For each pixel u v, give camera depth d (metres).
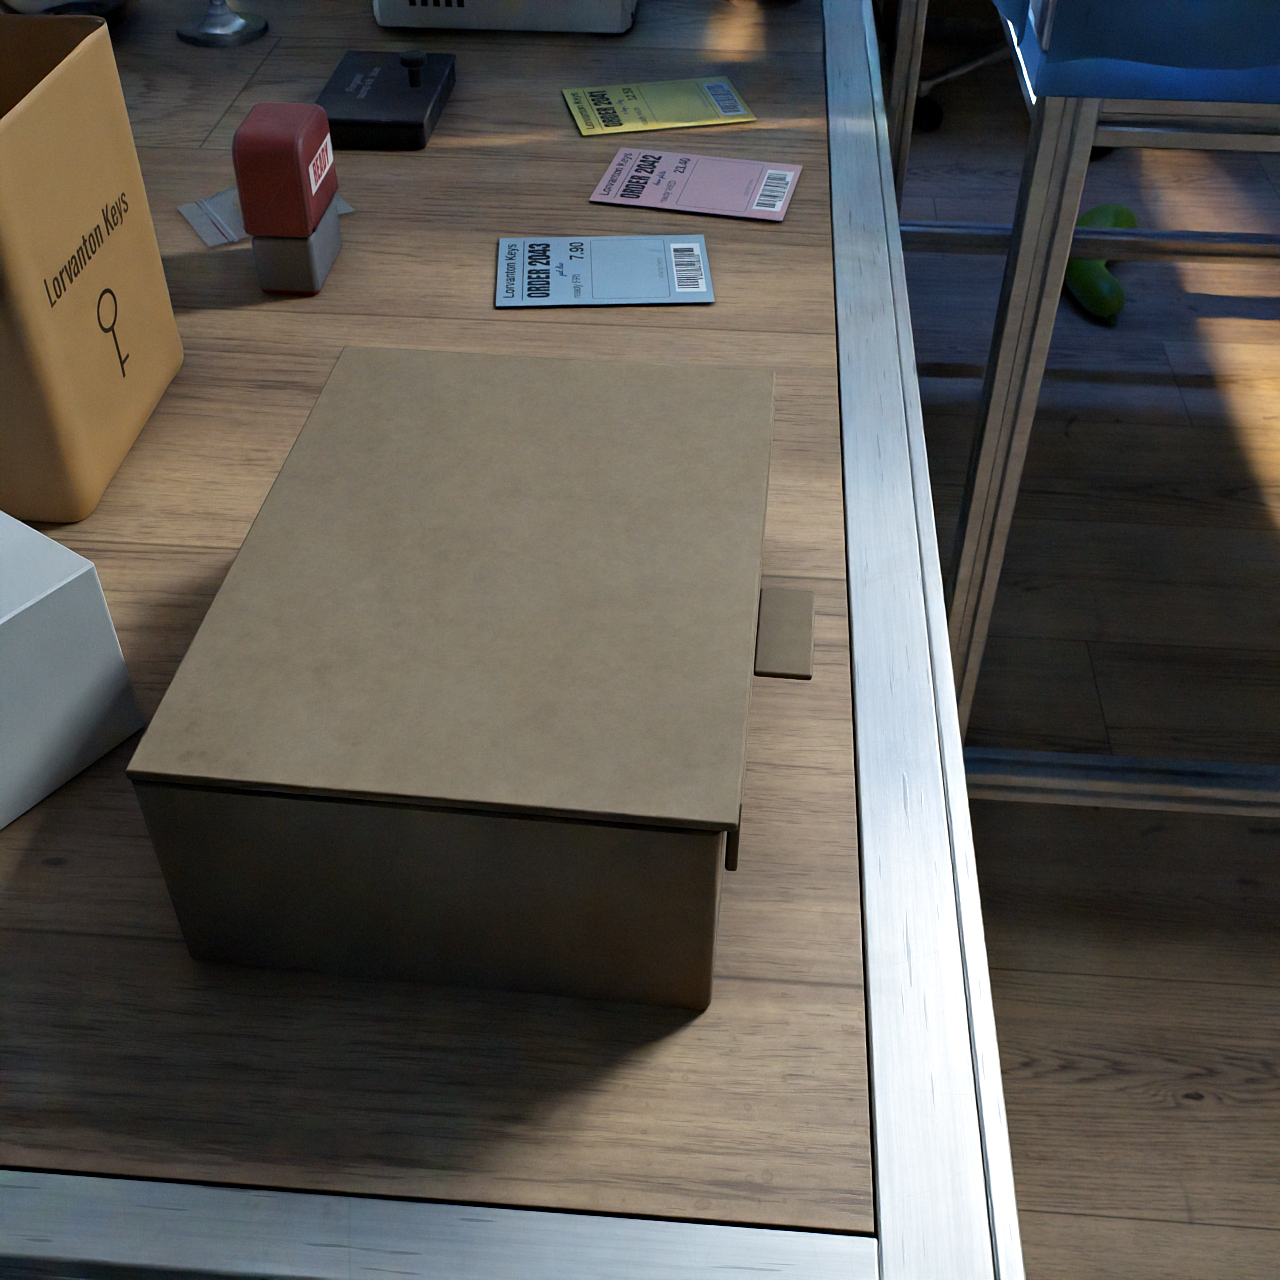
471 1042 0.398
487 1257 0.353
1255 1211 1.220
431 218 0.773
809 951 0.420
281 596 0.416
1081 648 1.747
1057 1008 1.368
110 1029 0.401
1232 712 1.665
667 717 0.379
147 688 0.502
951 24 3.038
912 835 0.453
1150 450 2.060
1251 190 2.695
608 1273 0.350
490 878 0.376
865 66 0.937
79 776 0.471
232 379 0.652
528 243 0.746
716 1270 0.351
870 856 0.447
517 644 0.401
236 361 0.664
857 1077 0.390
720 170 0.813
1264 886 1.477
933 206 2.643
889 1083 0.388
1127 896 1.467
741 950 0.421
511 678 0.390
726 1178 0.368
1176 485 1.997
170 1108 0.383
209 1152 0.373
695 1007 0.404
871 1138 0.382
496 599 0.415
